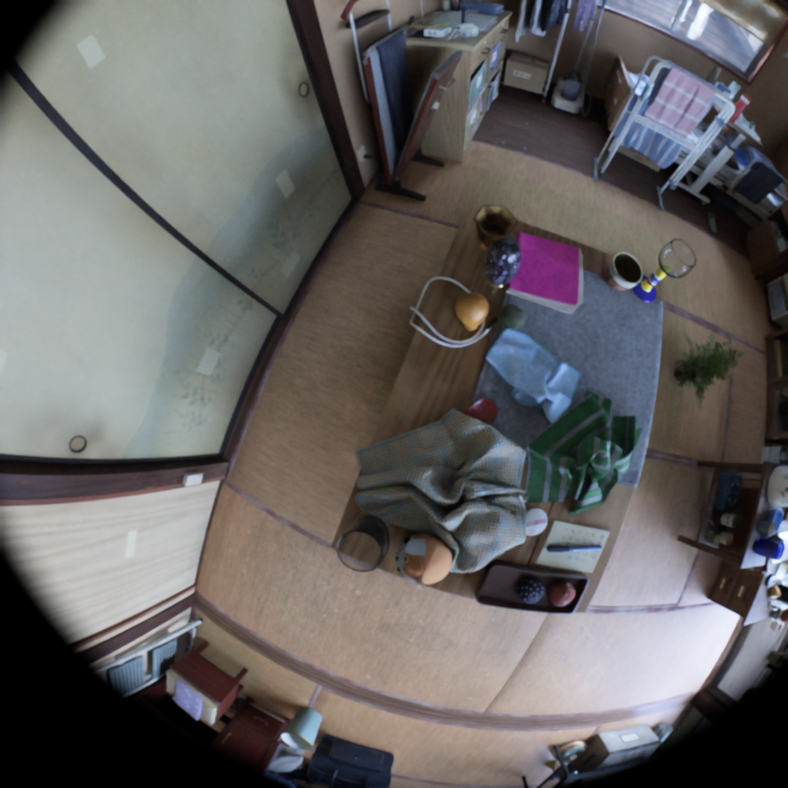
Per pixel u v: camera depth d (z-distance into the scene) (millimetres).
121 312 532
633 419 506
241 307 1071
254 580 886
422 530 456
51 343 318
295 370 1283
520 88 2028
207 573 862
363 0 812
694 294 1403
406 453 523
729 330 1312
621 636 724
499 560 438
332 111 1061
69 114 202
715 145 1337
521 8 1319
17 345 219
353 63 1021
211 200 720
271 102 760
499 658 748
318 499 1069
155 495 661
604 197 1661
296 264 1318
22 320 231
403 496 478
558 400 535
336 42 851
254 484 1077
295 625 804
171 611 593
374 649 777
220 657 628
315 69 834
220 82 538
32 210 210
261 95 704
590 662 677
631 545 936
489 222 649
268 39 588
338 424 1196
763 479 606
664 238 1551
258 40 559
